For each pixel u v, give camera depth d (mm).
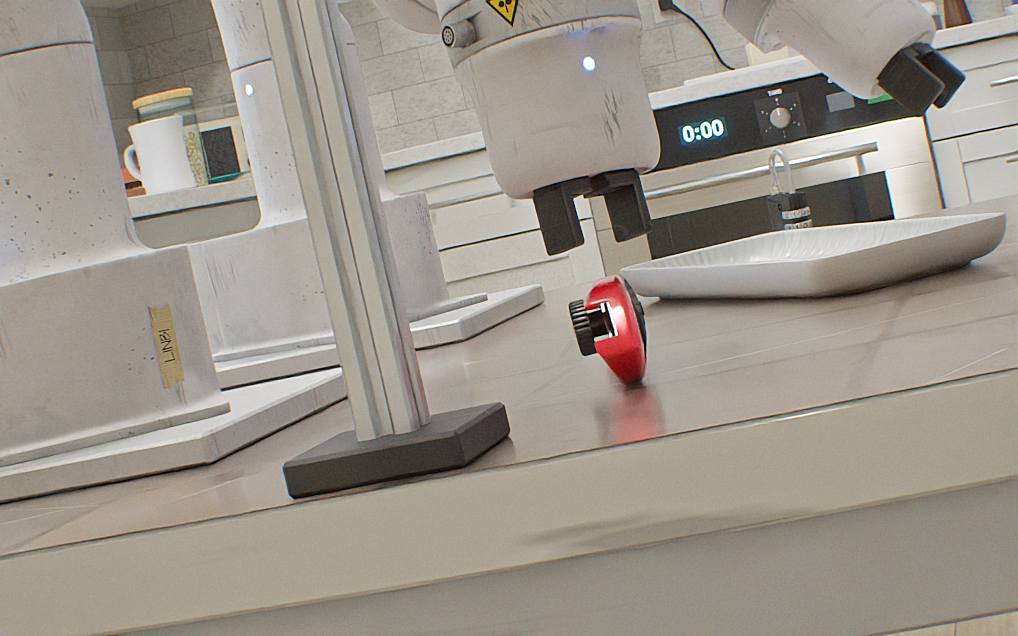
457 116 4439
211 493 731
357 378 678
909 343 713
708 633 640
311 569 658
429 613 661
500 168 809
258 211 3507
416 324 1231
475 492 641
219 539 664
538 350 1022
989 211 1303
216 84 4549
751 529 633
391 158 3843
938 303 822
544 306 1342
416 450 655
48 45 904
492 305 1262
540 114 800
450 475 645
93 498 798
